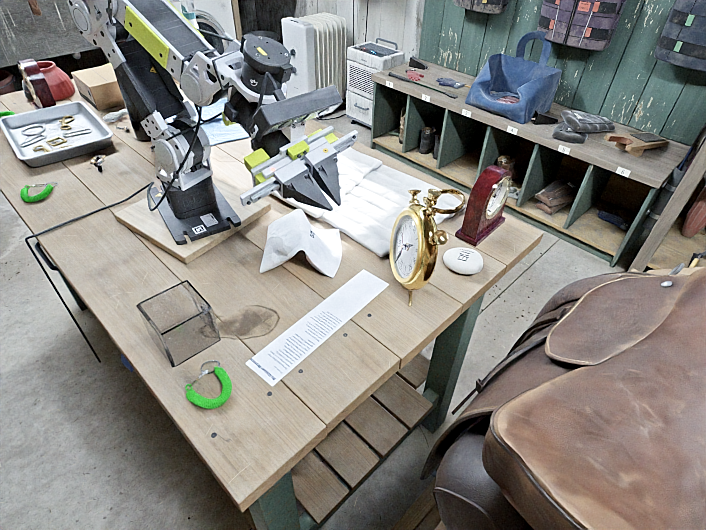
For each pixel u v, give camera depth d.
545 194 2.228
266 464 0.552
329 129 0.647
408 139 2.617
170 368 0.651
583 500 0.297
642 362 0.469
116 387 1.525
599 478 0.338
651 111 2.003
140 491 1.278
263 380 0.641
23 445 1.367
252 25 3.694
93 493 1.270
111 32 0.710
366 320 0.730
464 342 1.147
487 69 2.162
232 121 0.649
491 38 2.363
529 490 0.330
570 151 1.929
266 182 0.607
